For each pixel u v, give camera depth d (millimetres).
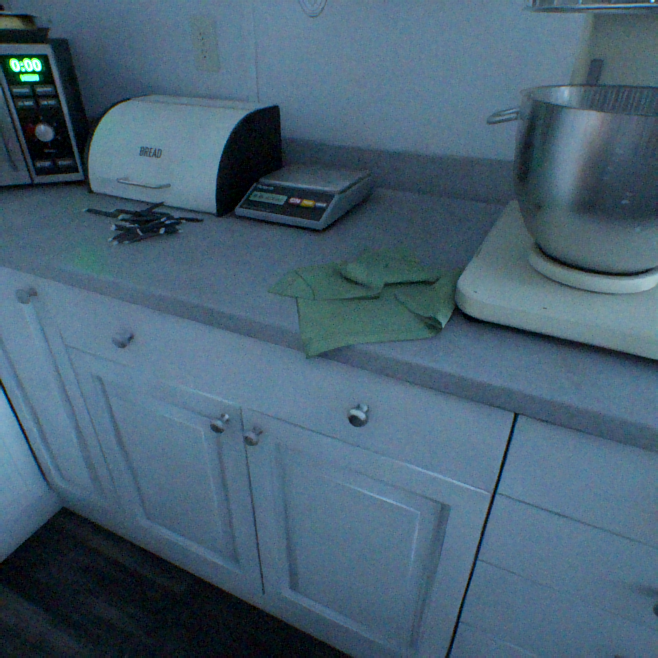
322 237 912
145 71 1289
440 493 708
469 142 1029
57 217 995
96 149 1092
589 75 716
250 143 1032
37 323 983
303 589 1031
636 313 582
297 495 869
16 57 1020
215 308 690
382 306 688
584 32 716
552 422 542
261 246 874
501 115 620
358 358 619
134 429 1009
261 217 964
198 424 903
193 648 1147
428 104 1028
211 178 979
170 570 1309
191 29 1170
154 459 1035
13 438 1247
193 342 784
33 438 1263
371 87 1061
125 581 1283
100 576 1294
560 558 668
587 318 574
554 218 584
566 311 585
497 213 1033
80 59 1362
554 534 651
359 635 1022
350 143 1143
